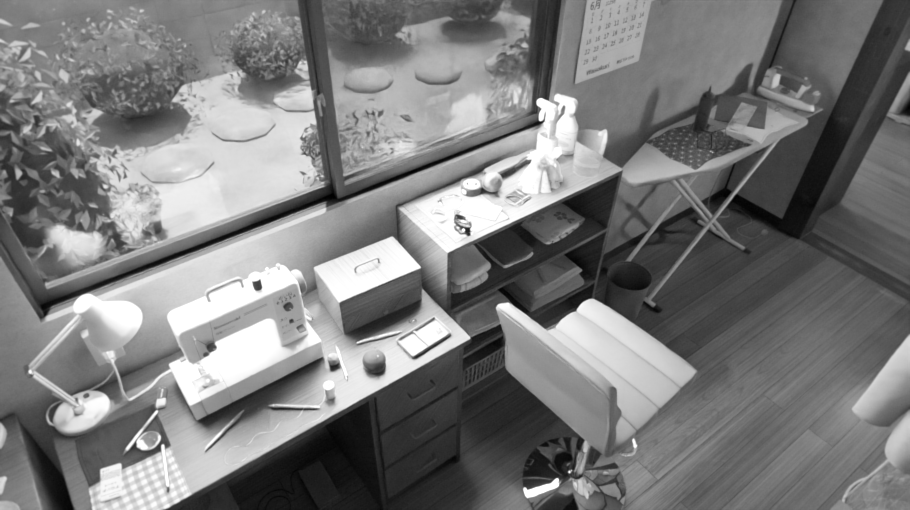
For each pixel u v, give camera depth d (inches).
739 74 120.10
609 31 89.65
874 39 108.79
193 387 65.86
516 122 90.67
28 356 63.51
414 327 76.61
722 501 90.63
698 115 106.06
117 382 69.77
